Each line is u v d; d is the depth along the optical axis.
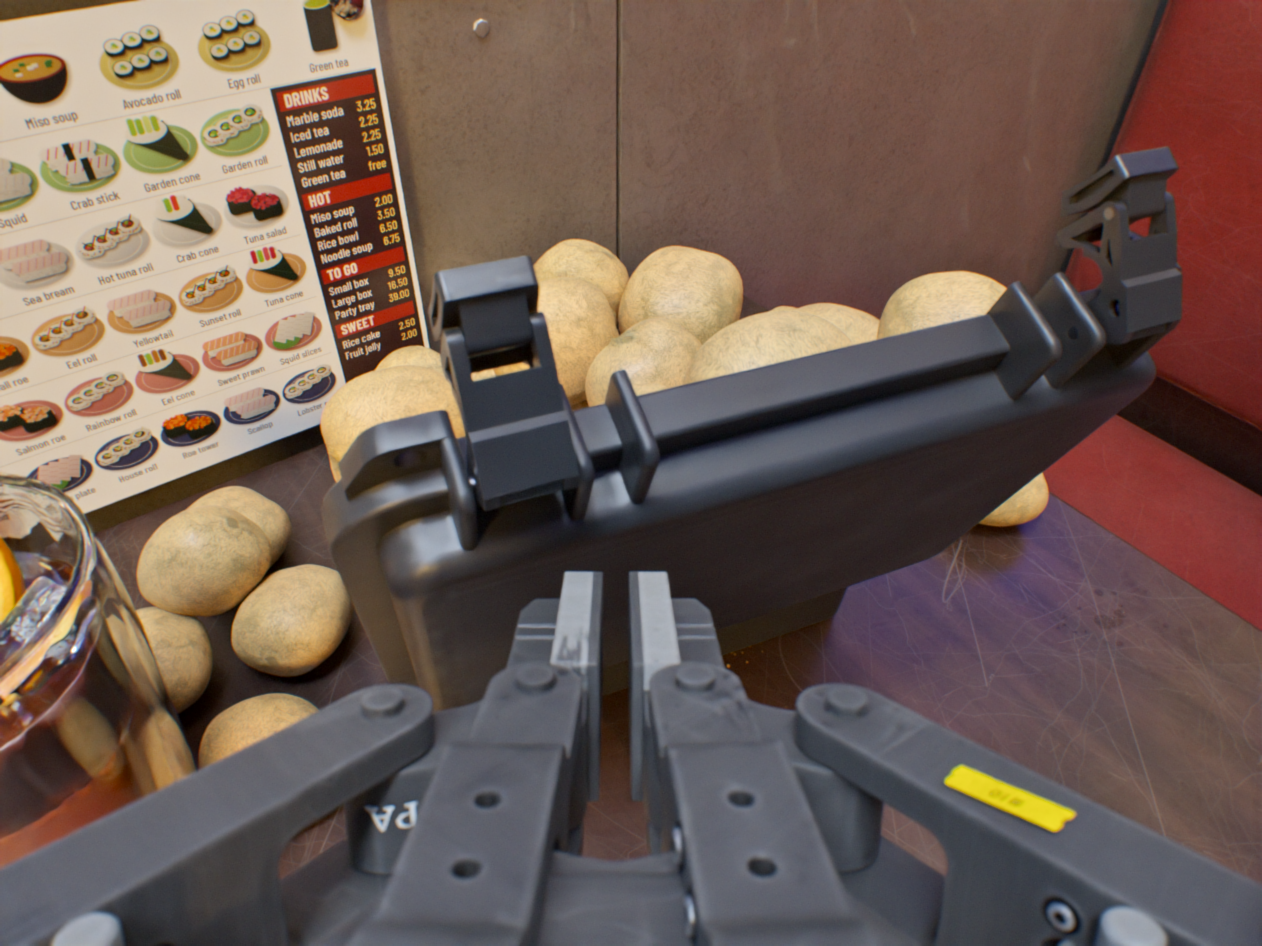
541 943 0.069
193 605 0.336
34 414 0.373
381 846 0.100
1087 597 0.396
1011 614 0.388
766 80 0.542
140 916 0.074
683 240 0.578
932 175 0.710
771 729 0.107
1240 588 0.765
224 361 0.414
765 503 0.177
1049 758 0.334
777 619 0.361
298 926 0.093
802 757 0.101
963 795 0.086
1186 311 0.823
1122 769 0.330
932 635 0.379
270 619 0.334
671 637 0.123
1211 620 0.386
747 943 0.059
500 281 0.128
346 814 0.101
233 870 0.081
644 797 0.113
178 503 0.436
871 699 0.105
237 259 0.390
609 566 0.177
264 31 0.344
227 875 0.080
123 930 0.072
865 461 0.177
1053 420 0.200
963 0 0.611
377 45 0.388
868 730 0.098
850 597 0.395
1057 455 0.233
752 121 0.554
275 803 0.084
